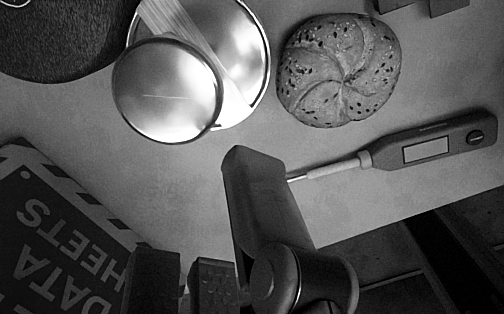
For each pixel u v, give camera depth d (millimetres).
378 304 1584
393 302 1559
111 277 325
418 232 863
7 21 215
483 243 724
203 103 168
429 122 322
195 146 334
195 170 347
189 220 380
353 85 253
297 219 77
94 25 219
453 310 675
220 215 376
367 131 327
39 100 309
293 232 72
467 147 313
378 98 263
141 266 119
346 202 368
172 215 376
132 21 234
